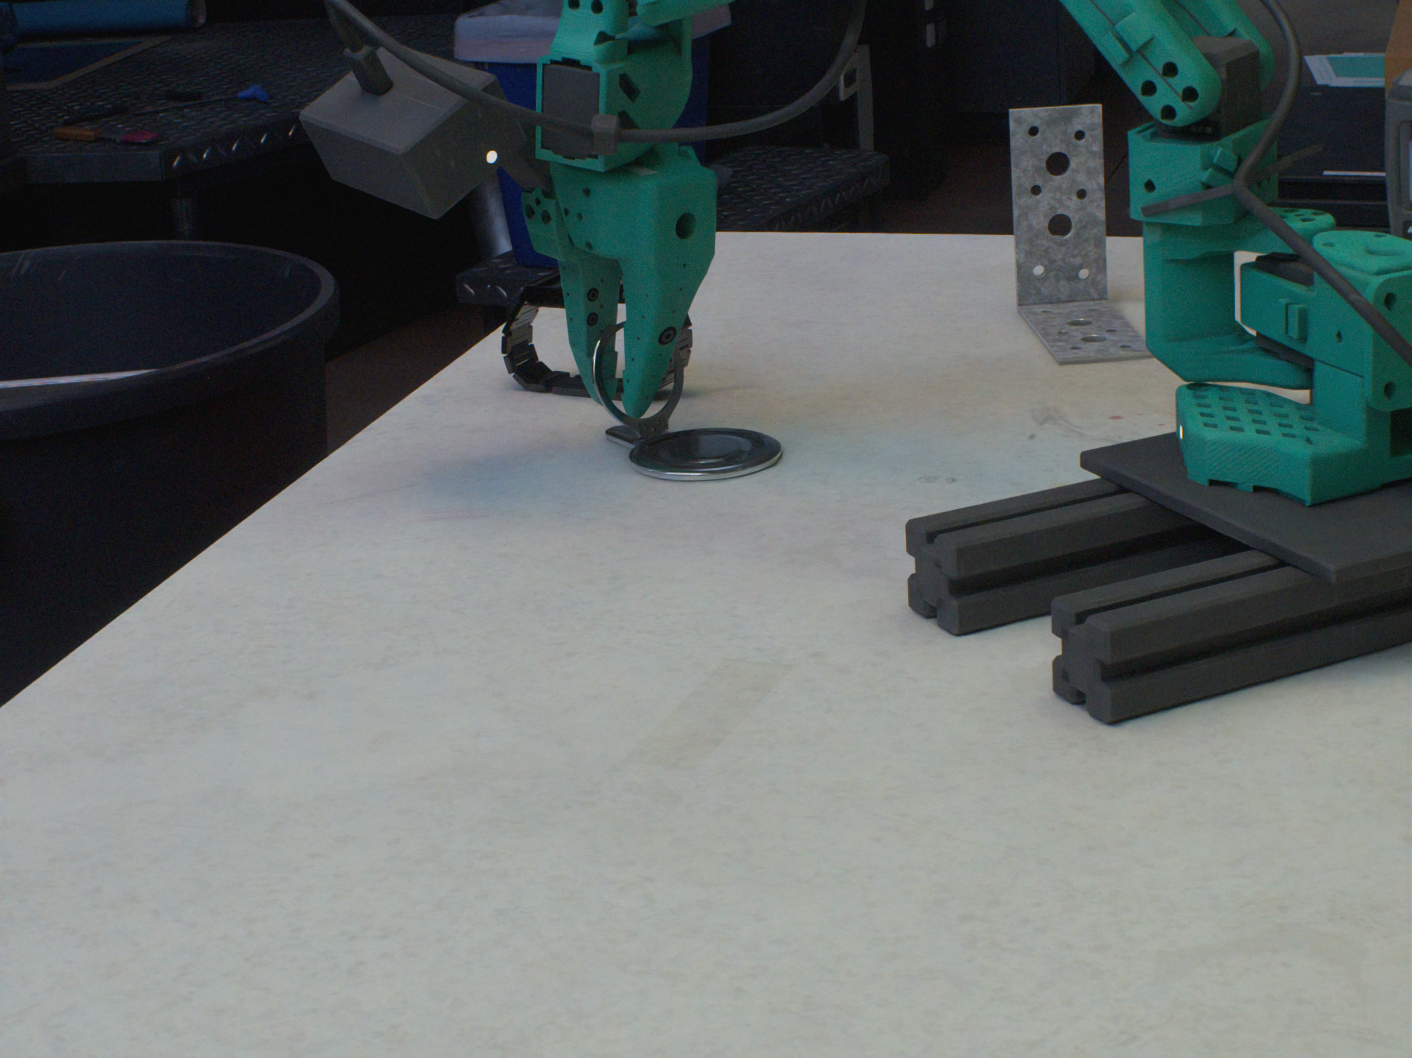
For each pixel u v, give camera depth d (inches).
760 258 53.38
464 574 37.53
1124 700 31.34
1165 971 25.83
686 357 44.73
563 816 30.04
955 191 229.90
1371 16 306.91
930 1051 24.75
